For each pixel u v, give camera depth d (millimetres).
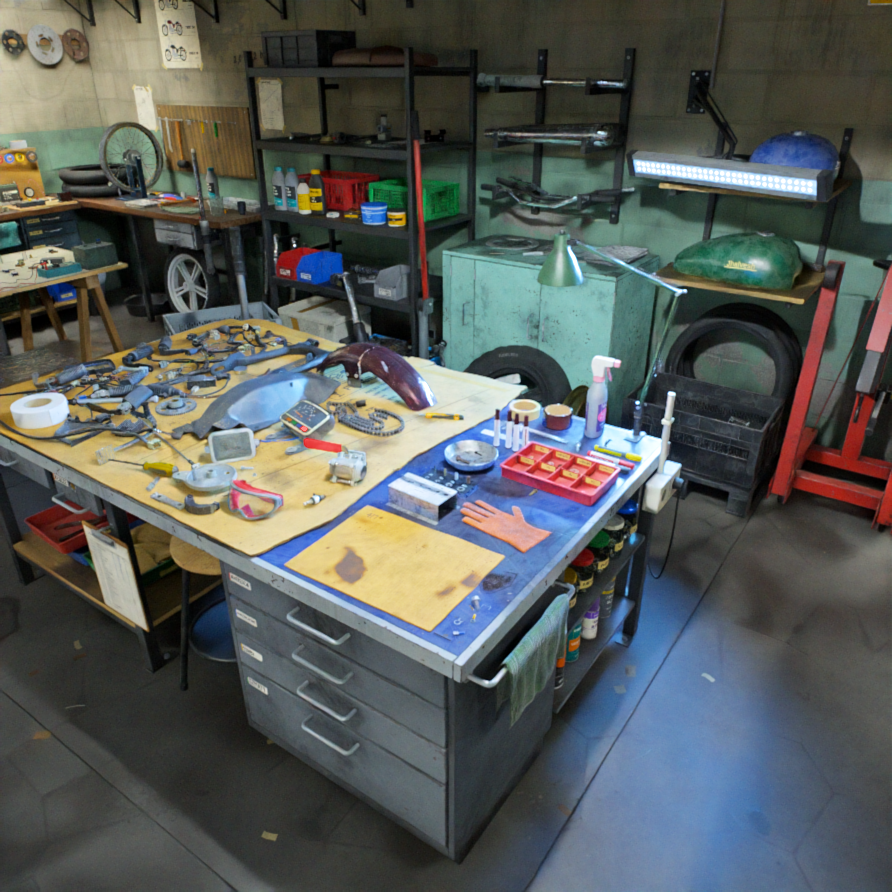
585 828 1851
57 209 5170
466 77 3934
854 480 3412
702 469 3166
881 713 2178
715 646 2435
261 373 2641
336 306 4498
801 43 3021
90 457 2075
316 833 1839
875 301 3227
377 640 1493
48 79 5461
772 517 3132
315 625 1629
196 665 2359
